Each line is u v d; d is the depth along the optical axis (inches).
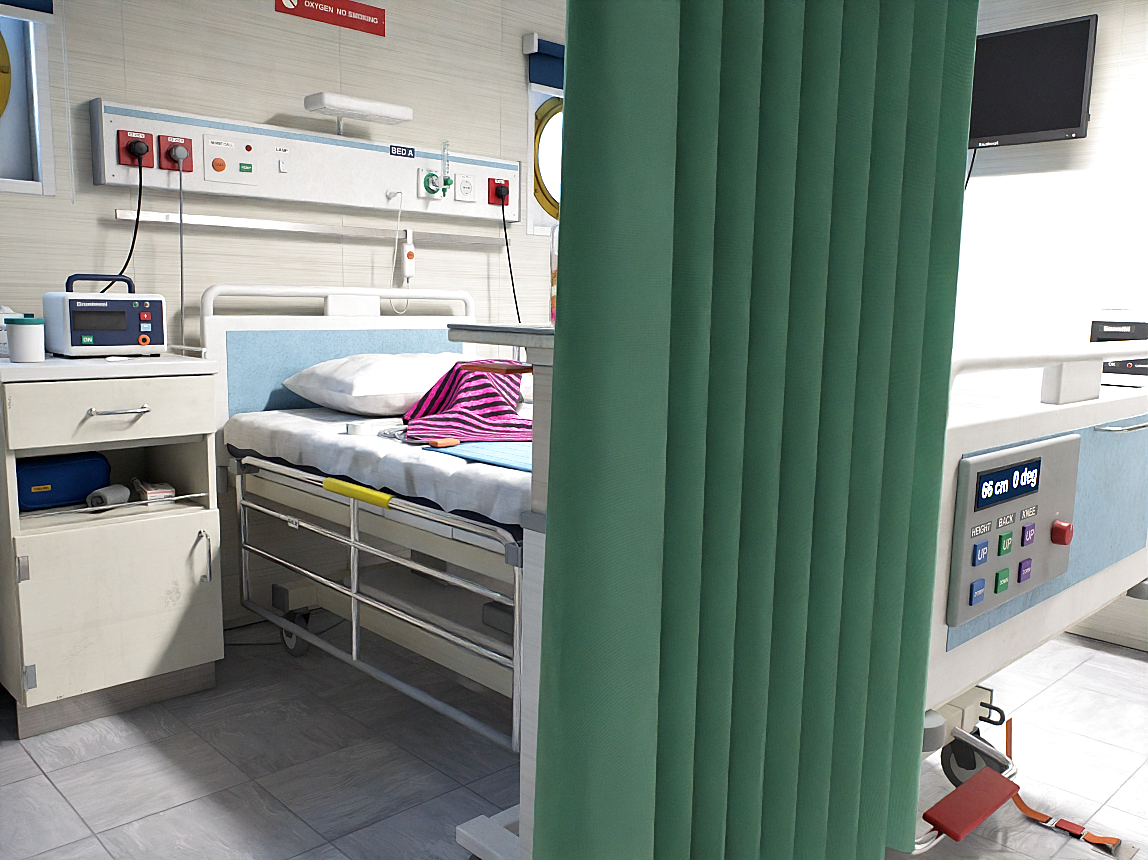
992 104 112.14
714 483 32.55
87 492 89.31
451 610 90.67
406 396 98.24
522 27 129.65
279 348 106.30
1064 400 54.27
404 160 116.68
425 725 86.86
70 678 82.35
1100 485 59.90
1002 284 117.49
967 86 35.91
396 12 116.12
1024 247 115.25
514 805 73.51
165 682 90.78
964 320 121.26
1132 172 106.28
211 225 101.79
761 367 32.80
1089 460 57.90
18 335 80.03
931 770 80.43
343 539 82.51
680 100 30.02
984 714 76.30
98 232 95.92
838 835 38.31
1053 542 53.53
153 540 85.85
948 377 37.71
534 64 130.67
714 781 33.73
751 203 30.55
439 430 87.44
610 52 29.29
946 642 46.80
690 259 30.31
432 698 75.20
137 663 86.19
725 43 30.67
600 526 31.20
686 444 31.10
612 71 29.30
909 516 37.08
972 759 75.48
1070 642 111.98
